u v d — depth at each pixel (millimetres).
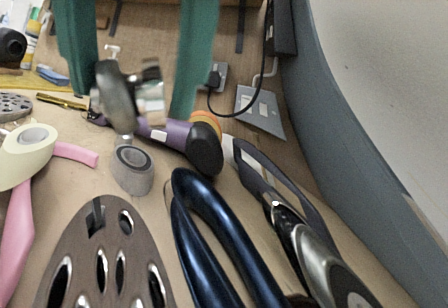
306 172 346
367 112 217
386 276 268
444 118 175
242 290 165
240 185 253
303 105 313
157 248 141
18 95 313
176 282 147
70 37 88
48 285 119
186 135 257
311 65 280
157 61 86
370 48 202
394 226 240
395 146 206
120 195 174
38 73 637
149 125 71
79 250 128
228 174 262
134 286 126
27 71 594
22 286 129
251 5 497
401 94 190
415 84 182
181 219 169
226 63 449
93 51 101
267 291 152
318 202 320
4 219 148
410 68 182
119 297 122
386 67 194
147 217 167
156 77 77
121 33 714
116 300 121
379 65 198
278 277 187
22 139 180
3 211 152
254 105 371
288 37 332
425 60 175
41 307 115
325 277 168
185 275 150
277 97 386
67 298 117
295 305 164
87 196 166
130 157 222
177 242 159
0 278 127
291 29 335
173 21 631
